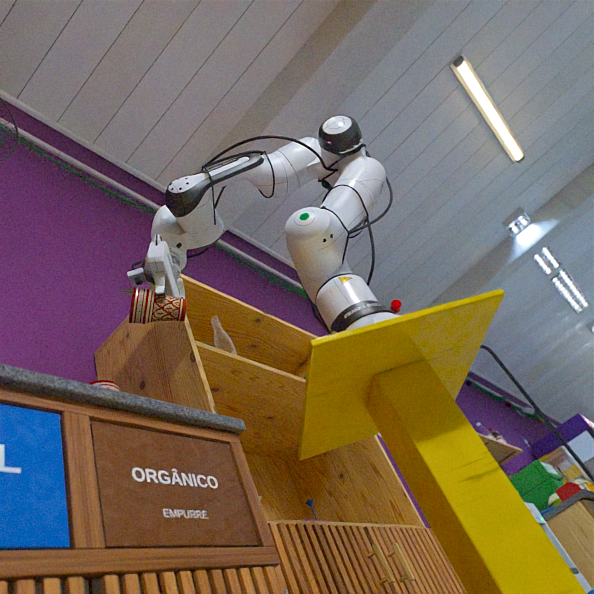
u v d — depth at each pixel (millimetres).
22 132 2315
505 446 4054
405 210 4005
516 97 3643
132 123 2762
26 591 573
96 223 2266
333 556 1145
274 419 1794
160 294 1108
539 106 3785
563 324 6480
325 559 1121
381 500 1720
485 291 4790
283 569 1005
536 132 3958
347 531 1245
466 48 3218
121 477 779
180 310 1126
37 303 1652
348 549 1197
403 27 2703
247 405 1670
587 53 3611
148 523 757
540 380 7481
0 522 607
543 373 7341
